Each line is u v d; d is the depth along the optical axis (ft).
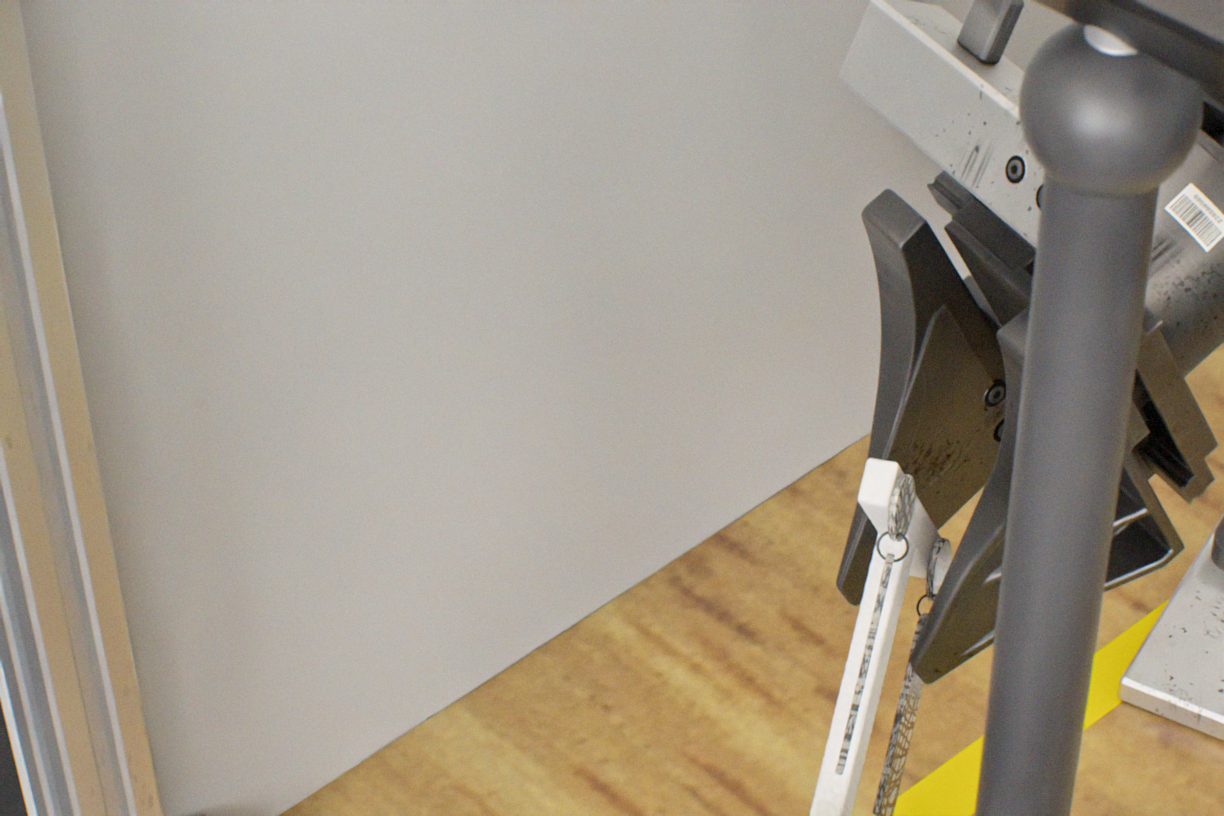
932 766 3.265
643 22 2.963
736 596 3.472
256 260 2.739
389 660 3.214
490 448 3.147
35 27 2.403
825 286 3.448
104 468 2.736
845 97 3.280
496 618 3.318
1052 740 1.671
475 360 3.051
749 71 3.130
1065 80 1.370
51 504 2.597
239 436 2.849
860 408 3.645
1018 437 1.547
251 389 2.827
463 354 3.032
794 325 3.444
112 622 2.702
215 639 2.982
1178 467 2.552
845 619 3.442
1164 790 3.233
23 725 2.802
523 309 3.065
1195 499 3.595
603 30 2.925
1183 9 1.265
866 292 3.518
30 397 2.511
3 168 2.340
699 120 3.112
